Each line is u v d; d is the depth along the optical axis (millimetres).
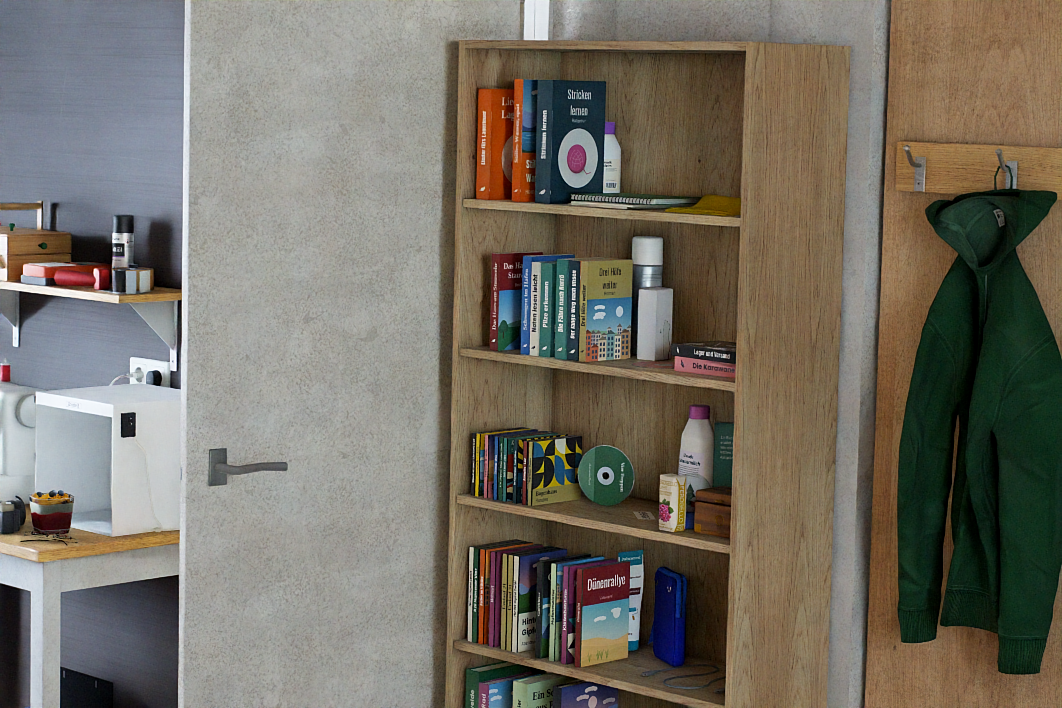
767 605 4639
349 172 4948
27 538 5725
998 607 4405
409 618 5162
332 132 4910
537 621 4950
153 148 6168
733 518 4562
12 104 6571
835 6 4712
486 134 4978
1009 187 4466
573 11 5174
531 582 5010
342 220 4947
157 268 6184
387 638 5126
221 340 4772
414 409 5120
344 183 4942
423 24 5043
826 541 4748
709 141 4903
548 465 4978
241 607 4863
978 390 4356
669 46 4603
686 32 4967
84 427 6051
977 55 4524
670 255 4989
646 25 5039
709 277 4923
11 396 6076
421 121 5063
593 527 4809
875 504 4738
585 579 4871
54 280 6131
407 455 5118
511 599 5000
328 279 4936
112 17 6253
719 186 4892
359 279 4990
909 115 4634
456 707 5119
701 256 4934
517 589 4986
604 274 4845
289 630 4949
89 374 6404
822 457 4717
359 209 4974
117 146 6268
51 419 5982
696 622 4997
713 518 4669
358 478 5035
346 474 5012
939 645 4655
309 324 4914
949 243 4447
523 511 4937
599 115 4949
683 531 4709
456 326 5032
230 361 4791
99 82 6305
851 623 4768
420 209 5082
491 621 5039
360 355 5009
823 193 4648
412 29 5025
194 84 4676
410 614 5163
